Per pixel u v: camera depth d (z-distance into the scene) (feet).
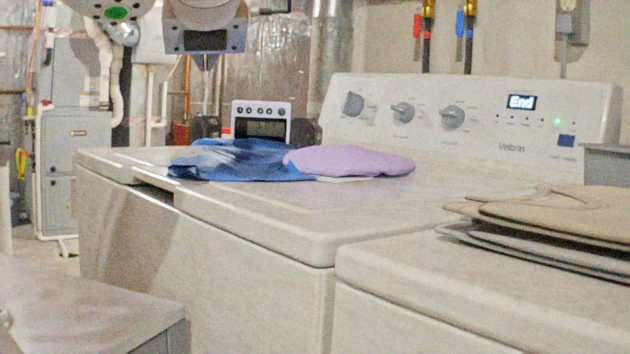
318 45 4.519
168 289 2.106
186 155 2.423
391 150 3.592
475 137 3.135
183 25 1.846
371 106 3.825
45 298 1.768
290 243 1.465
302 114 19.928
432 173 2.836
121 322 1.664
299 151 2.541
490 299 0.980
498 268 1.148
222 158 2.466
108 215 2.630
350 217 1.615
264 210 1.642
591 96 2.638
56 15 11.404
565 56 3.080
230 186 2.043
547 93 2.844
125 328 1.623
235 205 1.698
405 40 4.353
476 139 3.127
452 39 3.997
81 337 1.510
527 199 1.558
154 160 2.695
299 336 1.466
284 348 1.523
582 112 2.660
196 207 1.864
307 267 1.432
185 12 1.712
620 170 1.939
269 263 1.556
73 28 11.732
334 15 4.446
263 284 1.585
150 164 2.580
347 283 1.302
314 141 3.396
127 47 12.843
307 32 19.530
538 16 3.423
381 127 3.705
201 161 2.264
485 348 0.990
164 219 2.091
